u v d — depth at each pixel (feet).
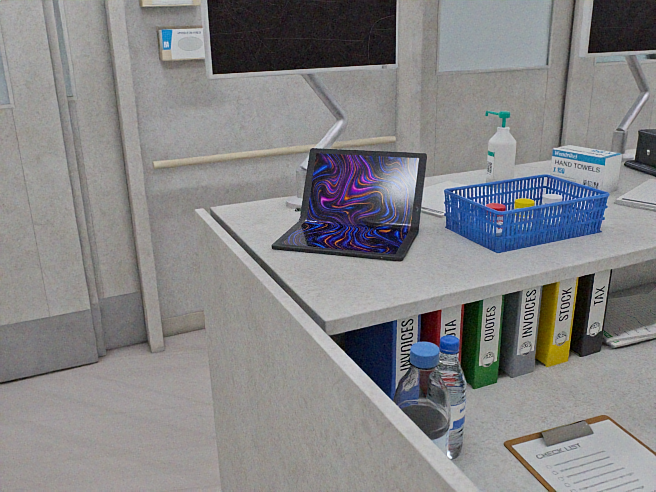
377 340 4.008
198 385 9.172
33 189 8.641
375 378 4.124
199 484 7.241
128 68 8.631
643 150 6.321
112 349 10.199
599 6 5.926
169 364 9.734
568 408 4.017
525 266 4.067
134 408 8.662
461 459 3.584
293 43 4.827
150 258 9.572
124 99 8.731
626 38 6.182
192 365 9.696
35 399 8.900
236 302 4.568
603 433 3.750
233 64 4.688
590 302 4.457
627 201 5.232
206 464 7.562
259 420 4.511
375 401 2.701
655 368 4.435
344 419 3.027
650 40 6.321
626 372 4.395
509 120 12.021
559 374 4.391
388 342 3.873
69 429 8.242
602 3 5.930
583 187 4.747
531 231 4.351
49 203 8.781
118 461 7.636
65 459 7.683
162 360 9.850
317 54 4.932
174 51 9.038
